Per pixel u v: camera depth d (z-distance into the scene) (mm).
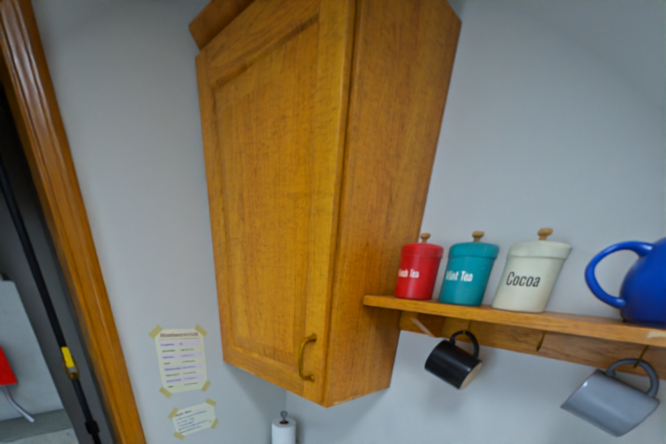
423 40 517
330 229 555
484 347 702
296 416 1328
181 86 697
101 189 673
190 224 819
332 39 450
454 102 605
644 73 439
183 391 996
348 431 1119
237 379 1124
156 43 643
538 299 502
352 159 513
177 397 989
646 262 396
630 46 440
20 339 919
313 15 461
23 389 970
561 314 527
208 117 701
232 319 912
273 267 699
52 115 576
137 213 733
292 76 517
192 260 858
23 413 954
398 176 602
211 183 769
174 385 966
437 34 532
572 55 481
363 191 557
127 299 788
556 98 506
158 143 708
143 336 849
